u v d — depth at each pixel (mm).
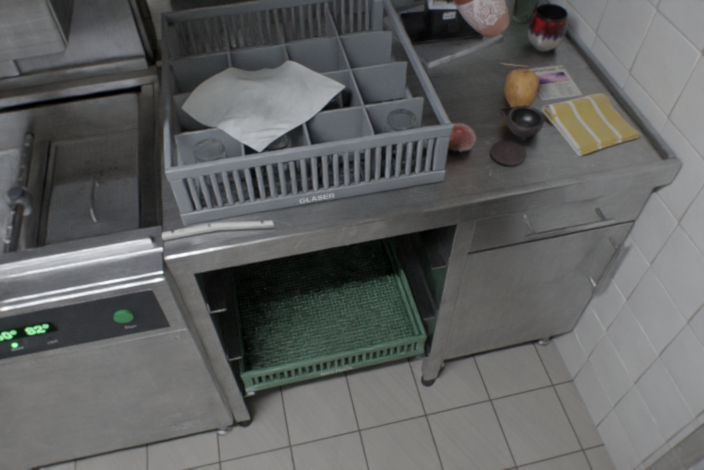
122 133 1449
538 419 1732
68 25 705
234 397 1558
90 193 1332
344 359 1567
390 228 1099
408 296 1657
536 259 1367
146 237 1047
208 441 1703
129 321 1094
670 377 1323
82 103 1372
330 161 1166
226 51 1372
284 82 1171
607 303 1531
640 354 1424
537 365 1839
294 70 1192
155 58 1443
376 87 1243
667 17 1126
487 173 1154
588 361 1687
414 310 1623
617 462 1624
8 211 1295
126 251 1046
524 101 1241
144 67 1375
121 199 1319
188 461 1668
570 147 1198
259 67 1282
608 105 1262
